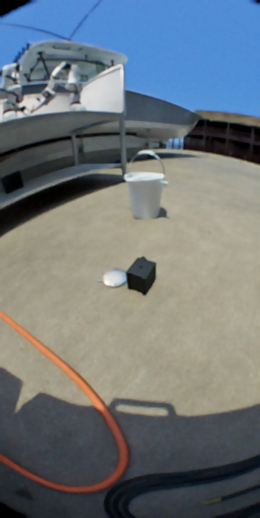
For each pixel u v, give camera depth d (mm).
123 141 1588
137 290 585
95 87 1270
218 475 100
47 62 1353
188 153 8817
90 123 1580
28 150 2074
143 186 876
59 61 1516
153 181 853
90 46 1212
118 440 208
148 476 128
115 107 1371
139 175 1041
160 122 3802
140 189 893
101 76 1111
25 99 1069
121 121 1412
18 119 640
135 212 1037
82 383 321
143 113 3178
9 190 1302
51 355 372
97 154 3778
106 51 1570
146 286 550
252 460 105
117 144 3560
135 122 3214
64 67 636
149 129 3882
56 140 2411
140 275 529
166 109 3614
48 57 1154
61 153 2618
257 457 107
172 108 3752
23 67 1111
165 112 3670
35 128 1052
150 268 554
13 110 609
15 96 535
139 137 4411
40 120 809
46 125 1091
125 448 193
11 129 665
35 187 1223
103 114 1170
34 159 2243
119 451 186
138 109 2989
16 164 2008
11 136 957
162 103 3353
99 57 1813
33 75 1686
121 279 620
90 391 307
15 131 859
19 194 1113
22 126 720
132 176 1023
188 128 5613
